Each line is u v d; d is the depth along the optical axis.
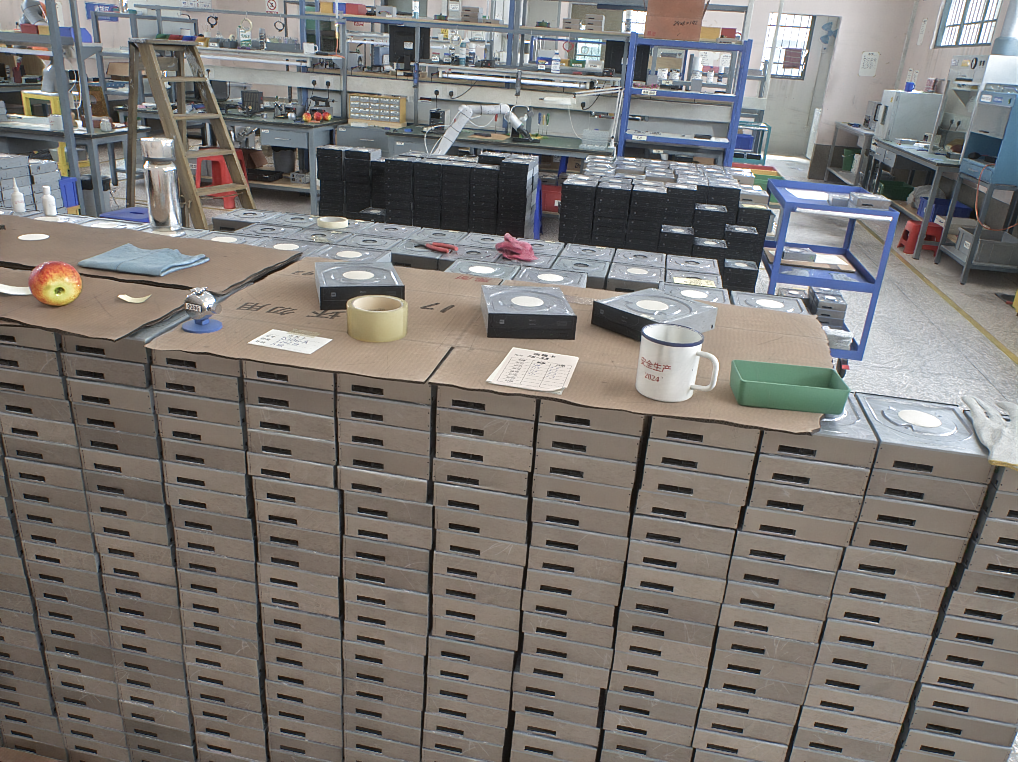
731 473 1.098
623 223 3.497
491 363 1.191
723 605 1.176
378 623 1.326
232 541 1.324
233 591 1.361
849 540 1.103
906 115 8.383
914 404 1.174
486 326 1.320
